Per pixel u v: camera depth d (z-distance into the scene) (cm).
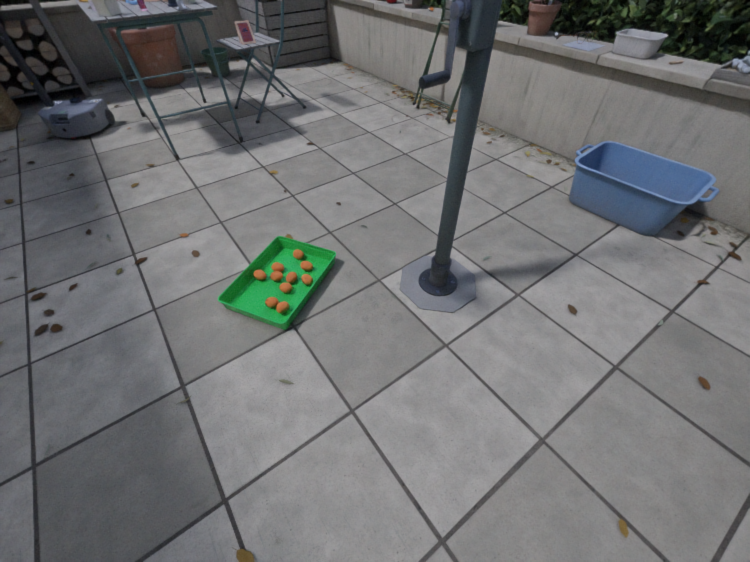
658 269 149.3
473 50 77.8
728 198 164.7
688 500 91.3
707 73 155.5
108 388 114.3
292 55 349.1
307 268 147.7
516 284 144.2
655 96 169.7
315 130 249.4
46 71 277.4
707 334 126.5
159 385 114.9
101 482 95.4
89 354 123.2
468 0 72.6
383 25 294.2
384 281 146.0
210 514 90.0
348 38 339.4
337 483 94.5
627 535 85.7
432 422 105.4
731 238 162.7
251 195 192.3
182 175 207.8
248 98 293.5
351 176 205.2
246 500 92.0
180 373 117.8
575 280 145.4
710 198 146.6
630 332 127.2
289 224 174.0
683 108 163.4
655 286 142.6
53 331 129.5
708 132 160.2
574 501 91.2
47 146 234.7
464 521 88.5
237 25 229.6
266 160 219.7
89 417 107.9
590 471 95.9
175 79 314.6
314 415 107.2
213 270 151.7
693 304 135.8
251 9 330.6
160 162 218.8
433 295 139.7
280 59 344.8
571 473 95.7
